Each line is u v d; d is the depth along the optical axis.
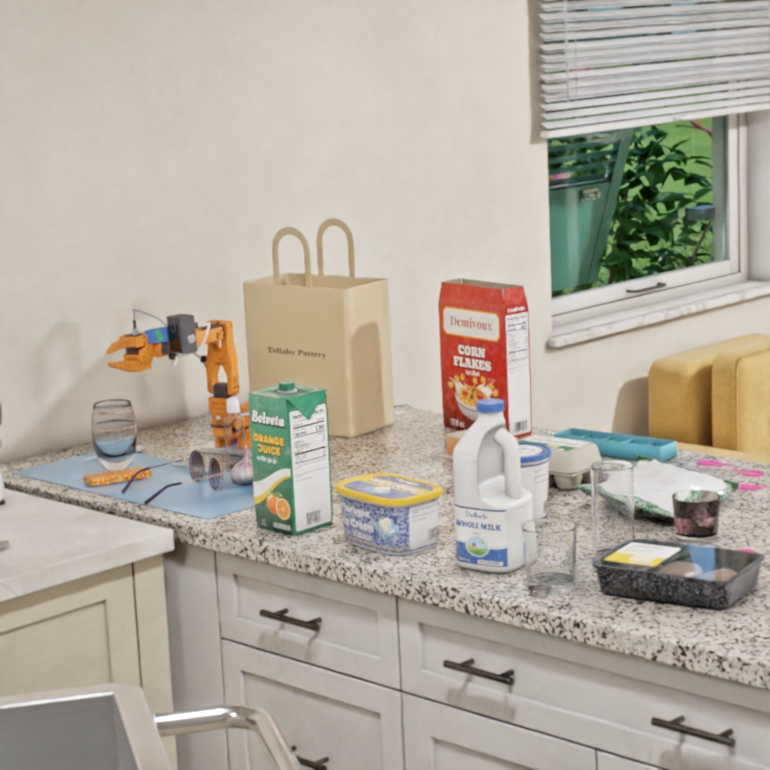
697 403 5.028
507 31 4.647
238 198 4.087
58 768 2.109
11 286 3.697
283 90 4.146
